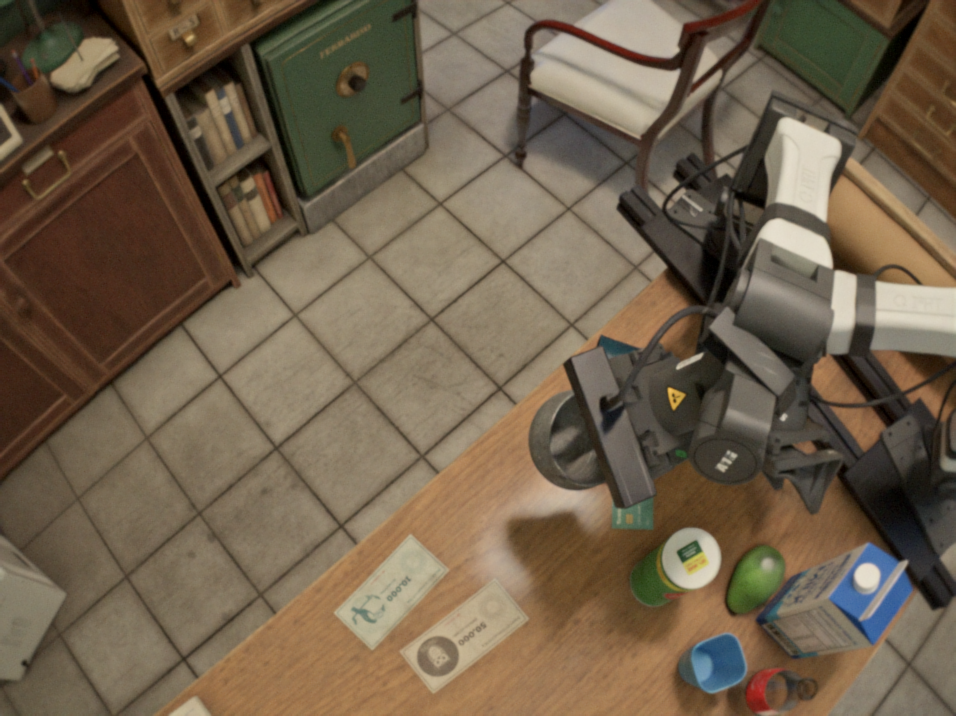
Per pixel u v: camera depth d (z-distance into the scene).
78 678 1.721
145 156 1.563
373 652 0.893
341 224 2.287
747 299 0.507
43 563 1.851
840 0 2.135
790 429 0.727
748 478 0.529
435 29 2.652
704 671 0.871
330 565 1.868
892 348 0.626
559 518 0.962
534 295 2.179
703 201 1.096
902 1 1.966
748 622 0.898
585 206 2.307
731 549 0.939
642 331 1.070
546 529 0.957
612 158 2.387
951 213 2.311
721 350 0.562
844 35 2.240
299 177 2.045
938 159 2.188
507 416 1.020
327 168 2.064
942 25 1.828
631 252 2.238
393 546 0.949
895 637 1.741
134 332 1.979
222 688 0.869
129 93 1.400
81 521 1.905
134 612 1.805
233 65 1.674
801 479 0.733
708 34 1.498
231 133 1.791
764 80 2.560
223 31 1.480
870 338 0.615
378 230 2.276
